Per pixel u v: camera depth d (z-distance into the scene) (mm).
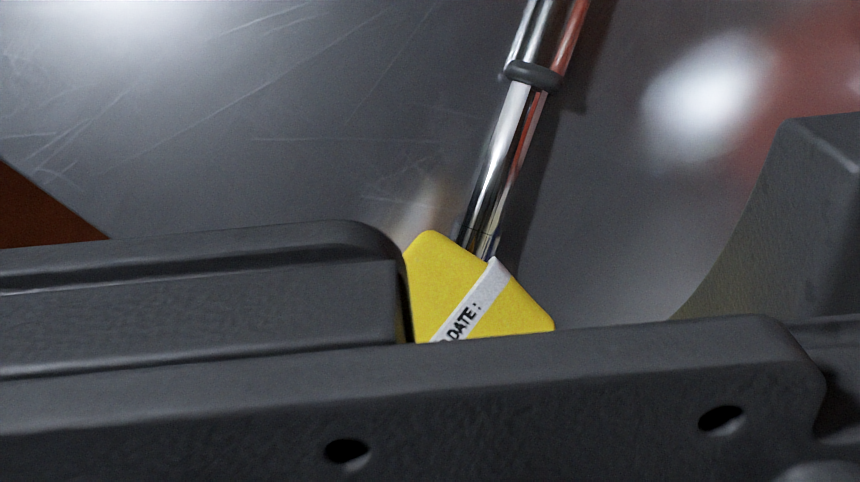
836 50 265
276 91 272
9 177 1187
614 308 285
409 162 276
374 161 276
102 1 268
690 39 265
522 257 282
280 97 272
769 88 268
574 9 246
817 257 52
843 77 267
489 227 260
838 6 262
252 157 277
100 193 281
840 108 269
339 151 276
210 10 267
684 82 268
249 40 269
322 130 274
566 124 272
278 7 266
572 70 268
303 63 270
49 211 1196
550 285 283
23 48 271
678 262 281
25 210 1196
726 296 67
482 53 268
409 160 276
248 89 272
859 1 262
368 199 279
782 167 55
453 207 279
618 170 275
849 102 268
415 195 278
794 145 53
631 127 272
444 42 267
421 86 270
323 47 269
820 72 267
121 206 281
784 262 56
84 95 274
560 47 248
